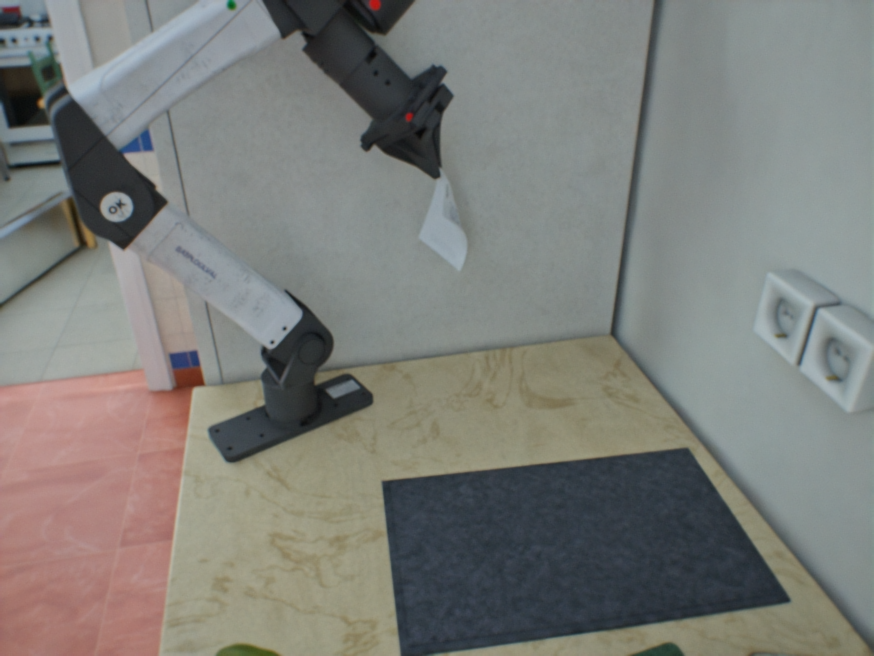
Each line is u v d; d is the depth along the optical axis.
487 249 0.920
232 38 0.611
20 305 3.020
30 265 3.153
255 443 0.810
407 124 0.680
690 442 0.819
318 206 0.841
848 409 0.559
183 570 0.665
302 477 0.776
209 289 0.708
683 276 0.843
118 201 0.604
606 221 0.938
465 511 0.723
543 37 0.796
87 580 1.750
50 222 3.269
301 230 0.851
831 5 0.562
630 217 0.960
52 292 3.123
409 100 0.691
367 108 0.706
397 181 0.846
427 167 0.788
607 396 0.899
